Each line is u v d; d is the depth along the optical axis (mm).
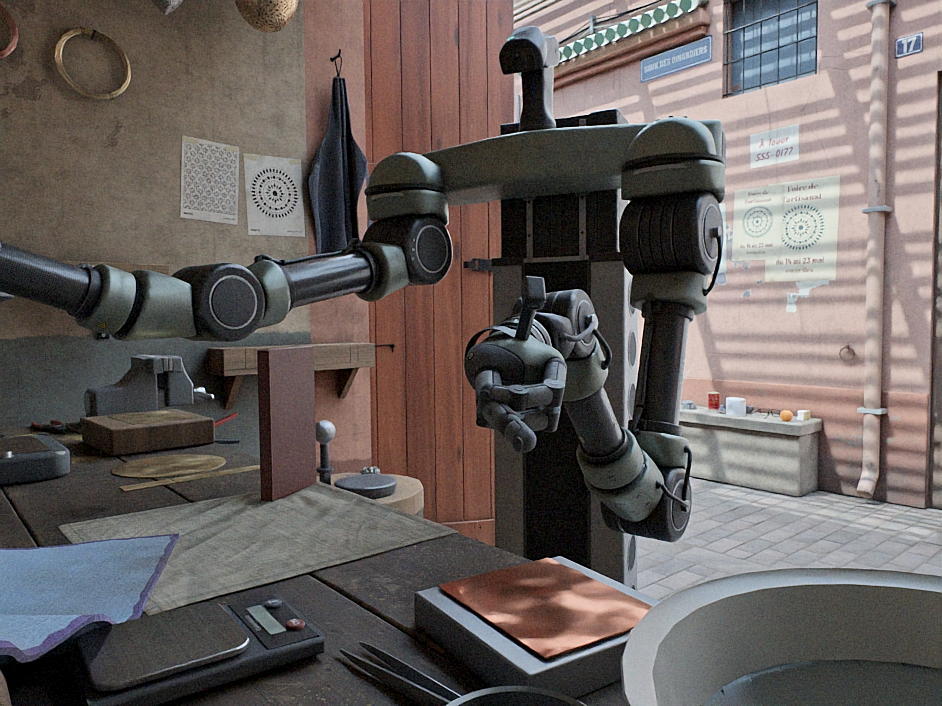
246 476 845
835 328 3955
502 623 379
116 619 437
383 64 2463
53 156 1568
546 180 1066
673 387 933
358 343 2004
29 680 370
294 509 691
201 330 848
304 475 771
